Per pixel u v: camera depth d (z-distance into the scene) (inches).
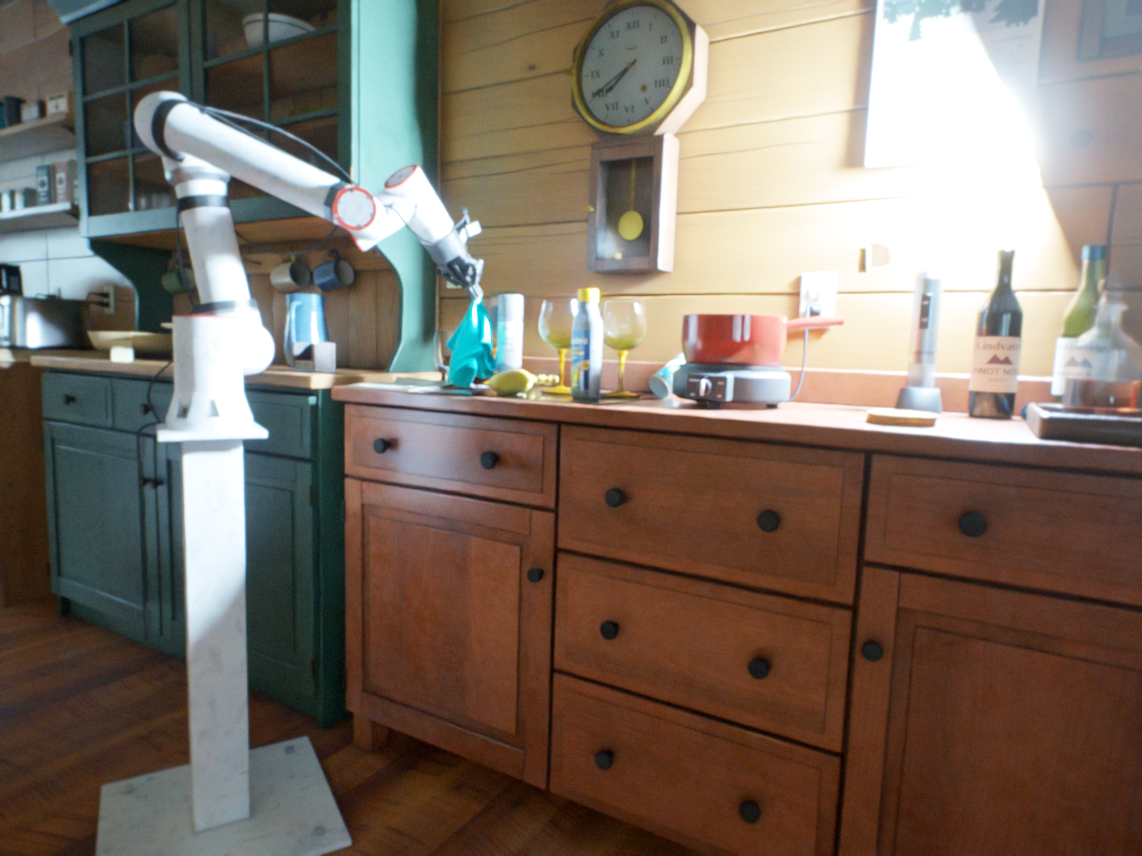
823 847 45.08
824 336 60.34
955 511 39.63
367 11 68.99
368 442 62.60
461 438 57.20
